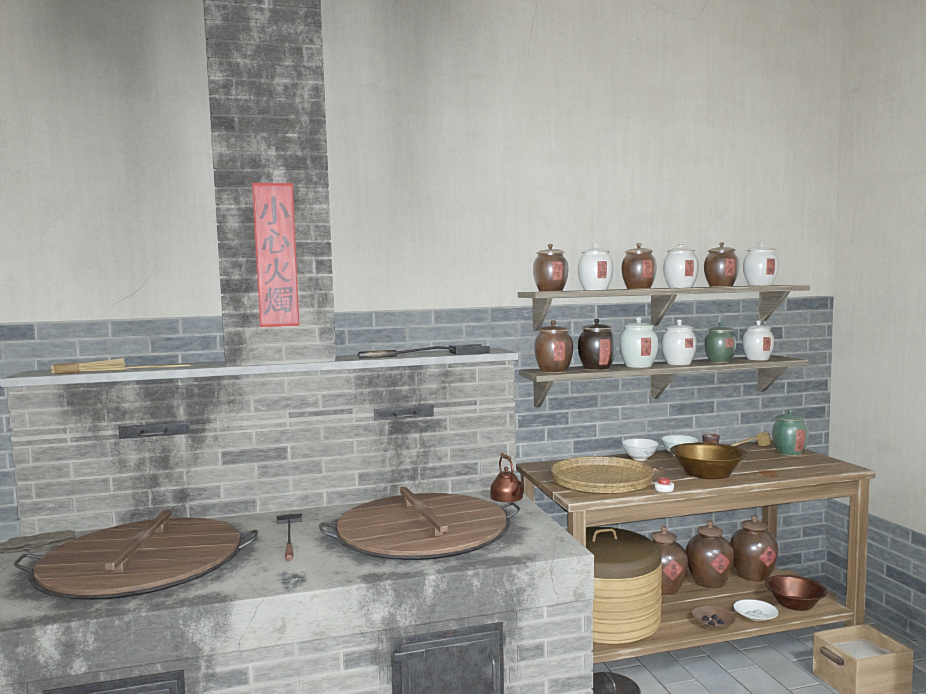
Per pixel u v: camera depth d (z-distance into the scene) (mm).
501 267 2931
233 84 2404
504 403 2761
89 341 2562
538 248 2964
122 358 2462
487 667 2032
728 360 3061
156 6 2512
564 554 2105
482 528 2258
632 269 2901
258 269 2476
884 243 3064
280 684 1902
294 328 2531
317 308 2548
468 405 2723
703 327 3201
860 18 3132
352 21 2686
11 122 2434
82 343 2557
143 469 2447
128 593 1866
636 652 2593
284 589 1908
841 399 3349
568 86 2929
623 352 2971
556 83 2914
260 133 2441
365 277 2793
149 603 1842
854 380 3266
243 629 1856
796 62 3190
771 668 2793
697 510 2611
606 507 2492
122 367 2448
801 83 3207
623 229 3054
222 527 2327
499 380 2746
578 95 2944
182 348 2646
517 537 2255
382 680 1973
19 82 2428
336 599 1912
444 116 2810
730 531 3344
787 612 2847
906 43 2909
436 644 1988
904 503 3029
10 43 2410
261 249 2472
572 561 2083
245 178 2439
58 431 2366
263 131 2438
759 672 2767
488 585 2022
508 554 2116
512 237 2930
